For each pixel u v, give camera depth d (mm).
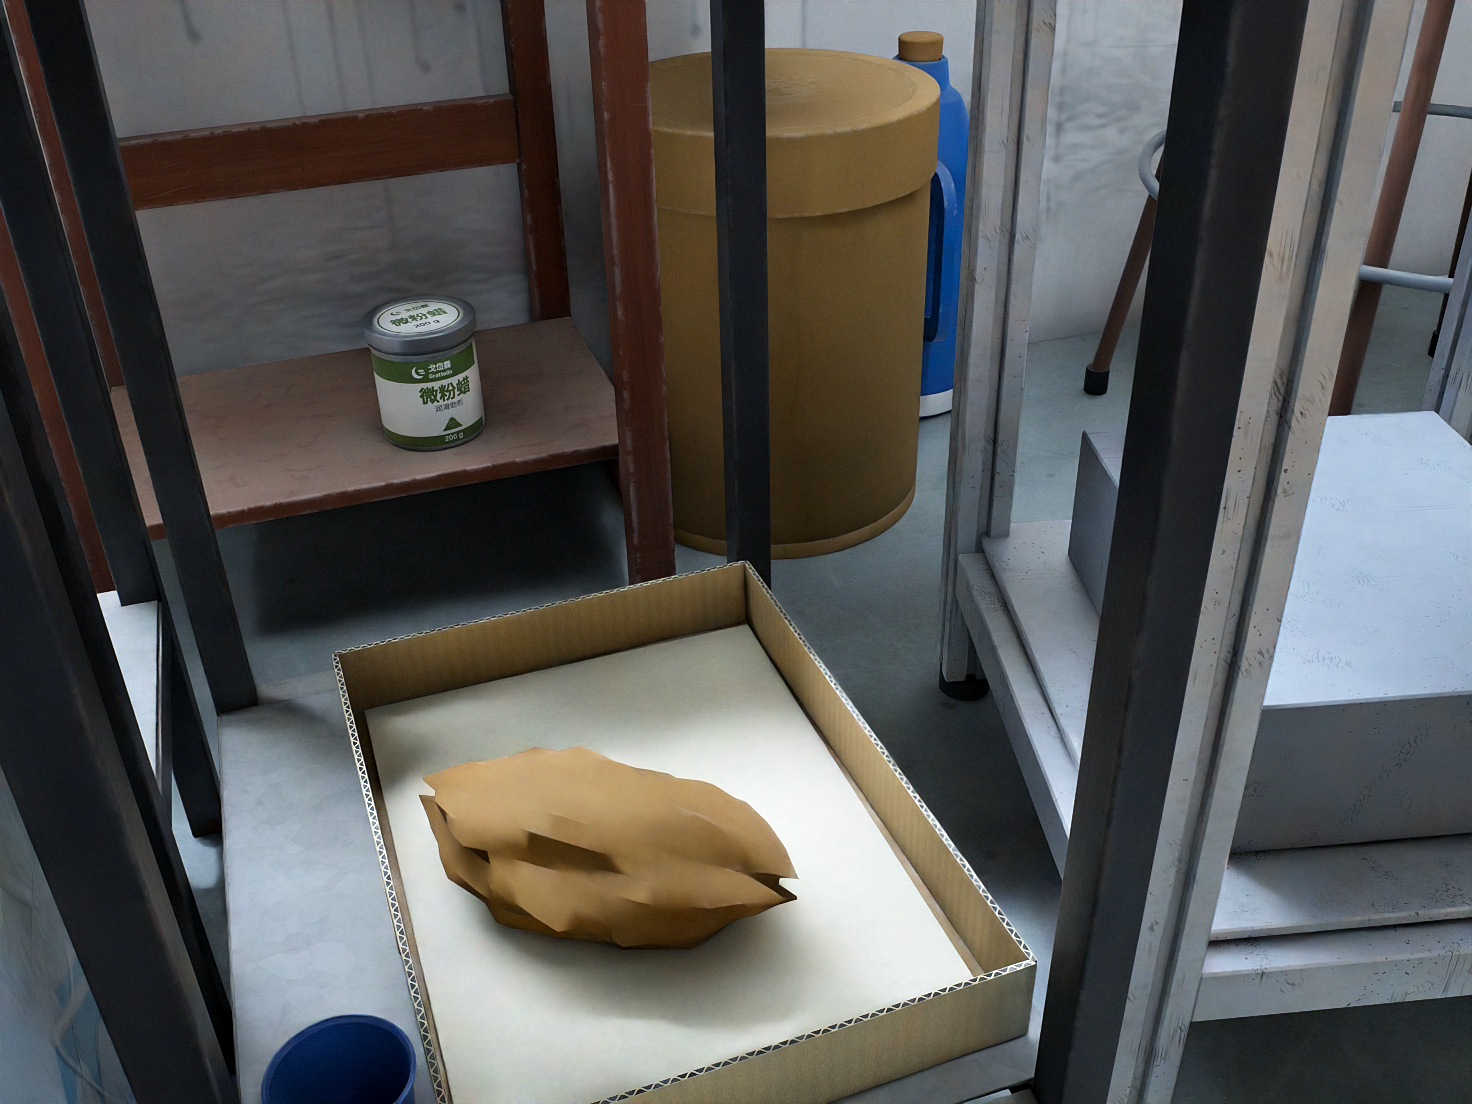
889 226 1159
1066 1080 613
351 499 1113
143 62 1221
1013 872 955
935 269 1388
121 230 729
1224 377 438
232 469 1141
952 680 1097
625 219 1007
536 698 885
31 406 604
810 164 1091
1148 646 489
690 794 732
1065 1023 601
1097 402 1543
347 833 797
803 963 702
